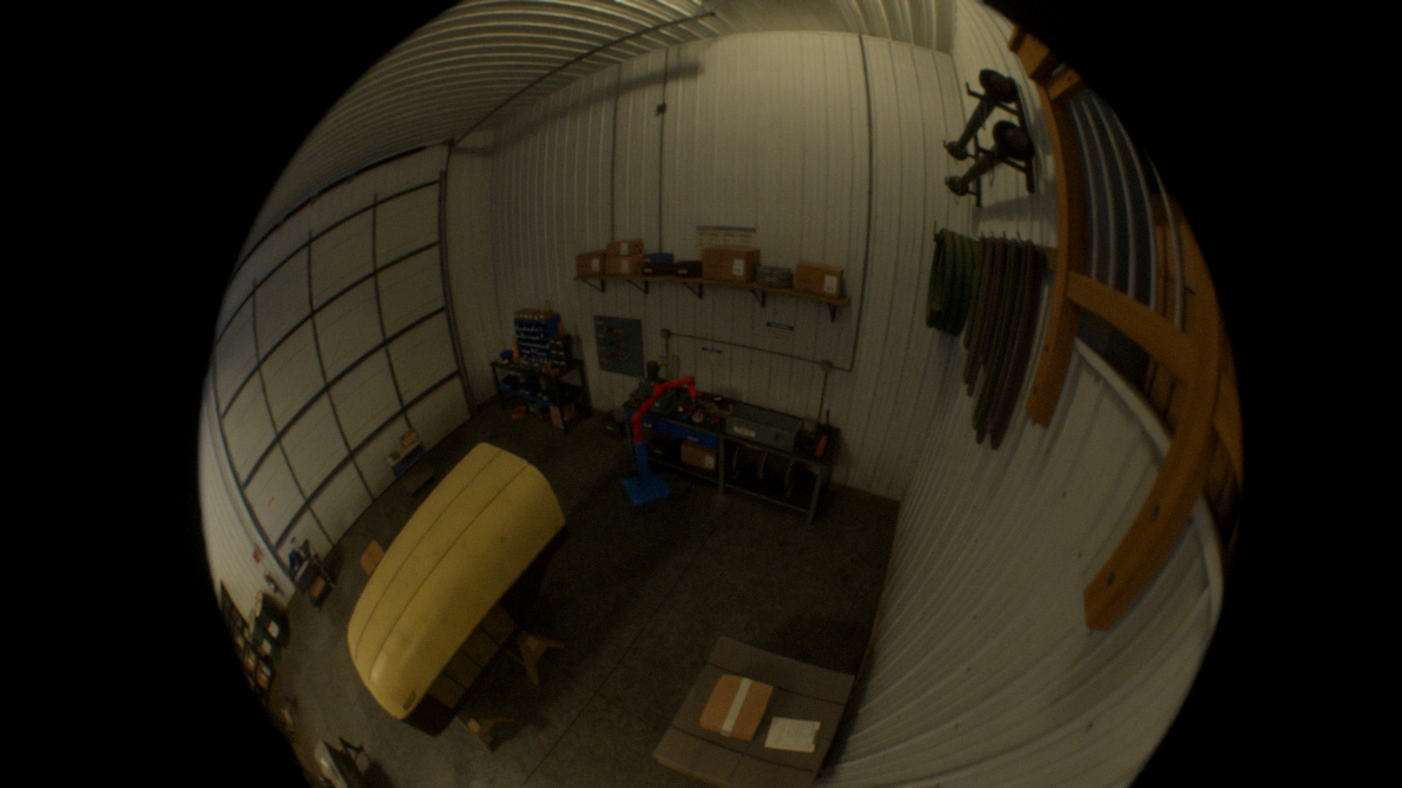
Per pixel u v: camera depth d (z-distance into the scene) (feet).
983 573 3.607
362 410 10.822
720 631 9.917
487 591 6.264
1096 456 1.605
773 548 12.384
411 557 5.392
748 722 5.074
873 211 8.271
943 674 3.400
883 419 12.090
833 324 11.123
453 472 7.527
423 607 4.796
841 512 13.684
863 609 10.327
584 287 14.565
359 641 3.501
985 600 3.205
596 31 3.523
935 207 7.202
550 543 8.174
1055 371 2.279
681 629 9.931
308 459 7.393
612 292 14.122
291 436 5.953
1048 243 2.258
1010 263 3.185
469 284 15.343
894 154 6.701
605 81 7.527
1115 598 0.754
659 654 9.236
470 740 5.661
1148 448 0.831
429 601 4.944
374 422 11.812
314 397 7.212
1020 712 1.389
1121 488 1.157
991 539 3.626
